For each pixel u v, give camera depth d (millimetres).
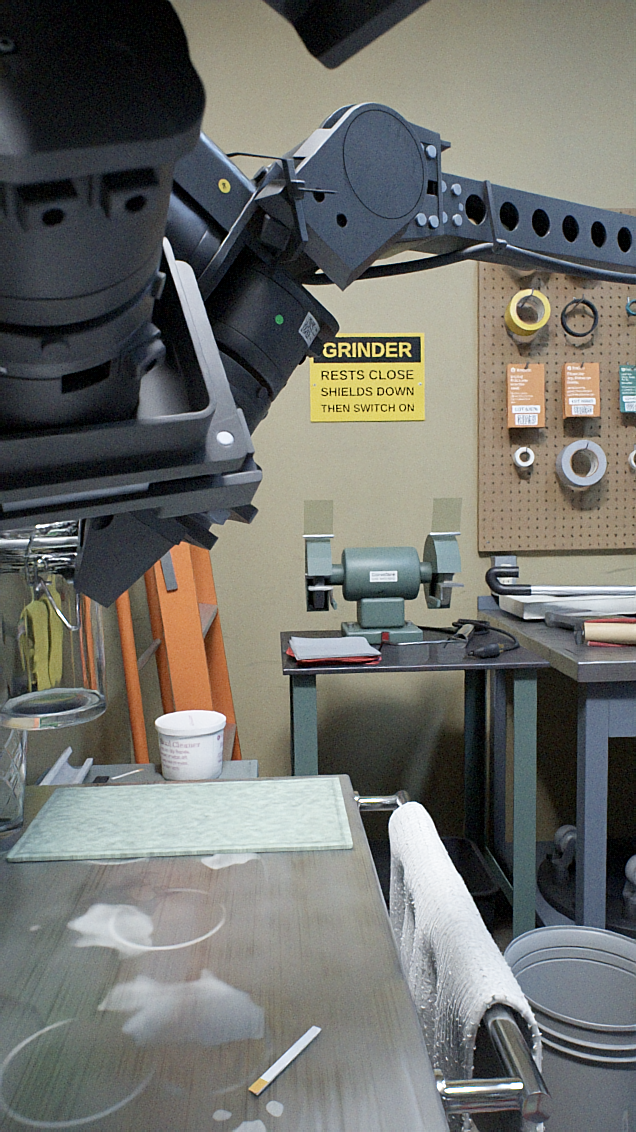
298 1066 448
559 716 2331
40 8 125
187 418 205
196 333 215
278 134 2149
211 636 2025
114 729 2045
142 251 158
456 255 439
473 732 1984
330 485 2237
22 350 165
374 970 539
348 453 2232
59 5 127
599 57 2179
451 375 2229
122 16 130
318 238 355
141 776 1342
